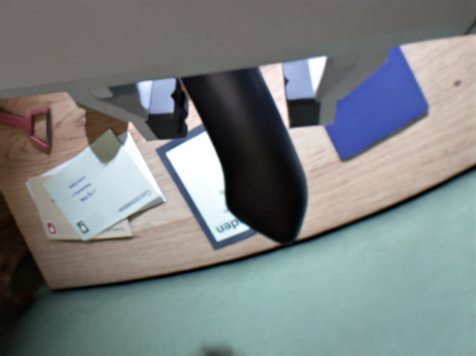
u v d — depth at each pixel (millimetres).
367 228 317
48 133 518
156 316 365
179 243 438
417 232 254
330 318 225
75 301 492
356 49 56
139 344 320
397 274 222
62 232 522
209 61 66
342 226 353
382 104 315
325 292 262
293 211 94
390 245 265
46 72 79
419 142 297
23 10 64
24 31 69
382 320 187
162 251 450
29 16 65
